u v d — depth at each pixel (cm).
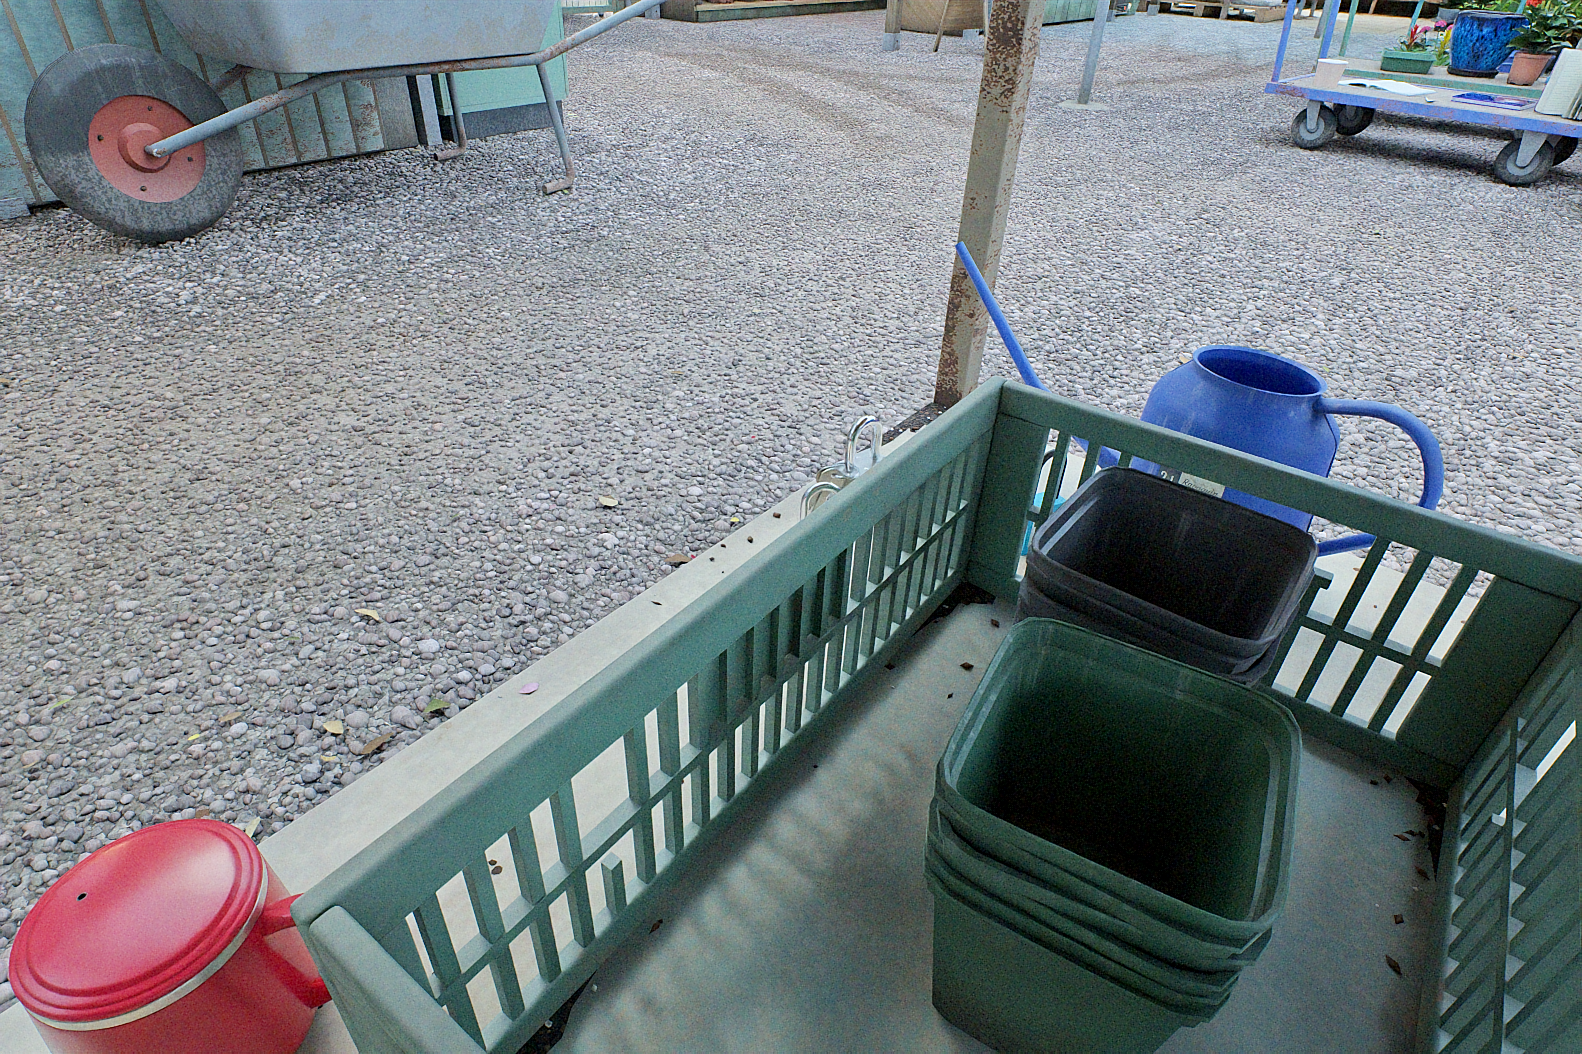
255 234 199.4
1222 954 28.8
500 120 291.6
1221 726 37.2
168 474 116.2
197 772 76.5
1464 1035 36.9
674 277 186.2
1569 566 44.4
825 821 50.1
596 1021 40.7
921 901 46.3
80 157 172.7
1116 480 51.3
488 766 31.3
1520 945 35.7
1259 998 42.7
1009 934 33.4
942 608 66.0
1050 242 215.7
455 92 253.0
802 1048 40.0
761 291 181.2
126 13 204.3
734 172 262.6
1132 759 40.0
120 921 33.5
